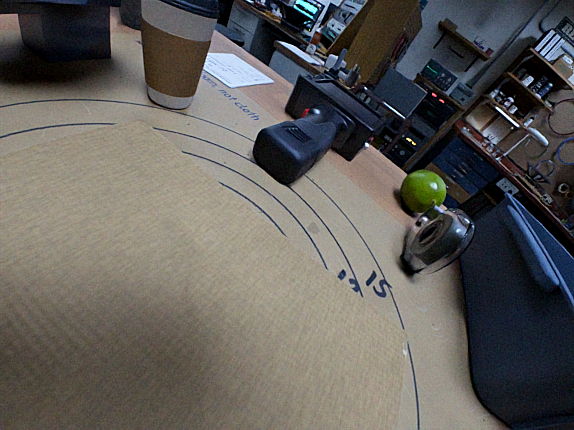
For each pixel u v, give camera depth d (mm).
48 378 70
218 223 154
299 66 1400
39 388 66
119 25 294
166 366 92
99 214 119
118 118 177
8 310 75
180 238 134
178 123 209
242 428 90
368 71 1581
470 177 2062
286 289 145
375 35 1448
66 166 126
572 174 2004
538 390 122
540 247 183
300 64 1390
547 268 151
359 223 241
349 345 139
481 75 2074
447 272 264
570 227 2188
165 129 195
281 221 189
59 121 147
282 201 206
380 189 324
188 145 196
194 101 247
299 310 140
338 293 162
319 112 276
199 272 126
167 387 87
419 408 135
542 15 1605
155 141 175
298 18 2066
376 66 1539
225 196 172
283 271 153
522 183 1971
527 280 180
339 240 208
